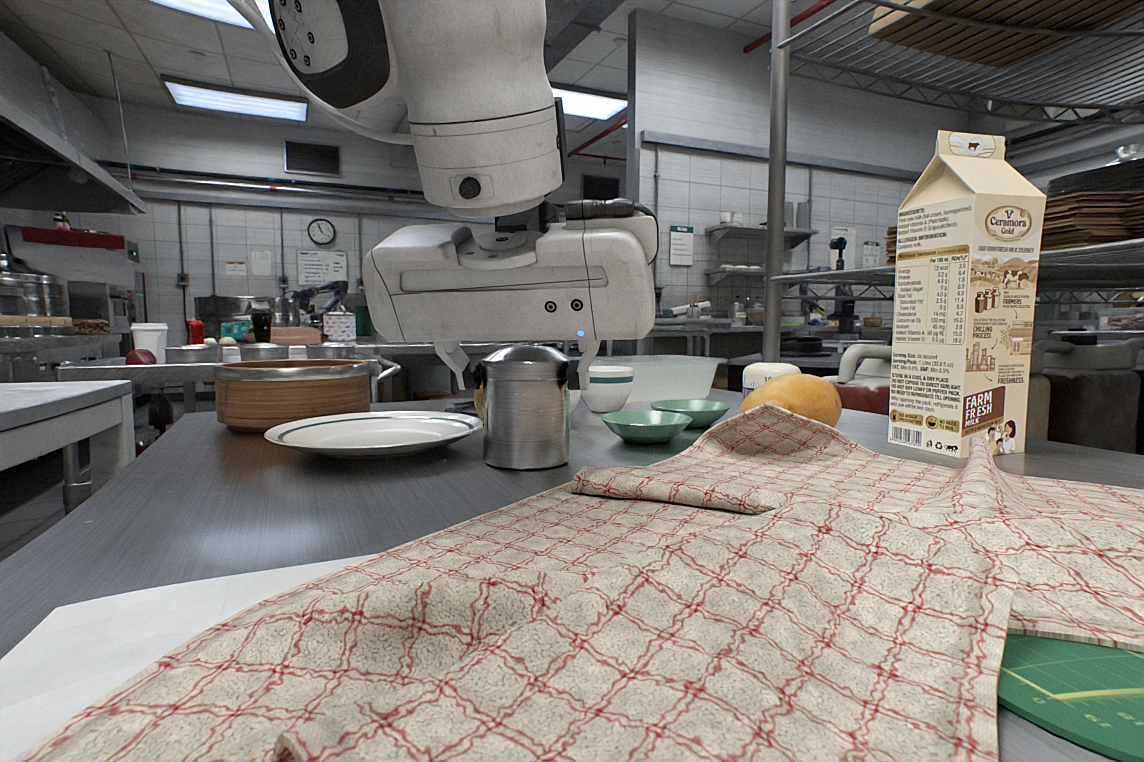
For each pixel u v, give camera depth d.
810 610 0.207
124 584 0.257
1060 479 0.431
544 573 0.218
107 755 0.158
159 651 0.204
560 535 0.303
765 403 0.441
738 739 0.146
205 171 6.958
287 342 2.872
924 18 0.842
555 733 0.151
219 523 0.332
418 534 0.315
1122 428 1.099
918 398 0.528
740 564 0.223
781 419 0.453
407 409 0.762
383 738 0.146
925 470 0.430
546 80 0.356
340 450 0.452
